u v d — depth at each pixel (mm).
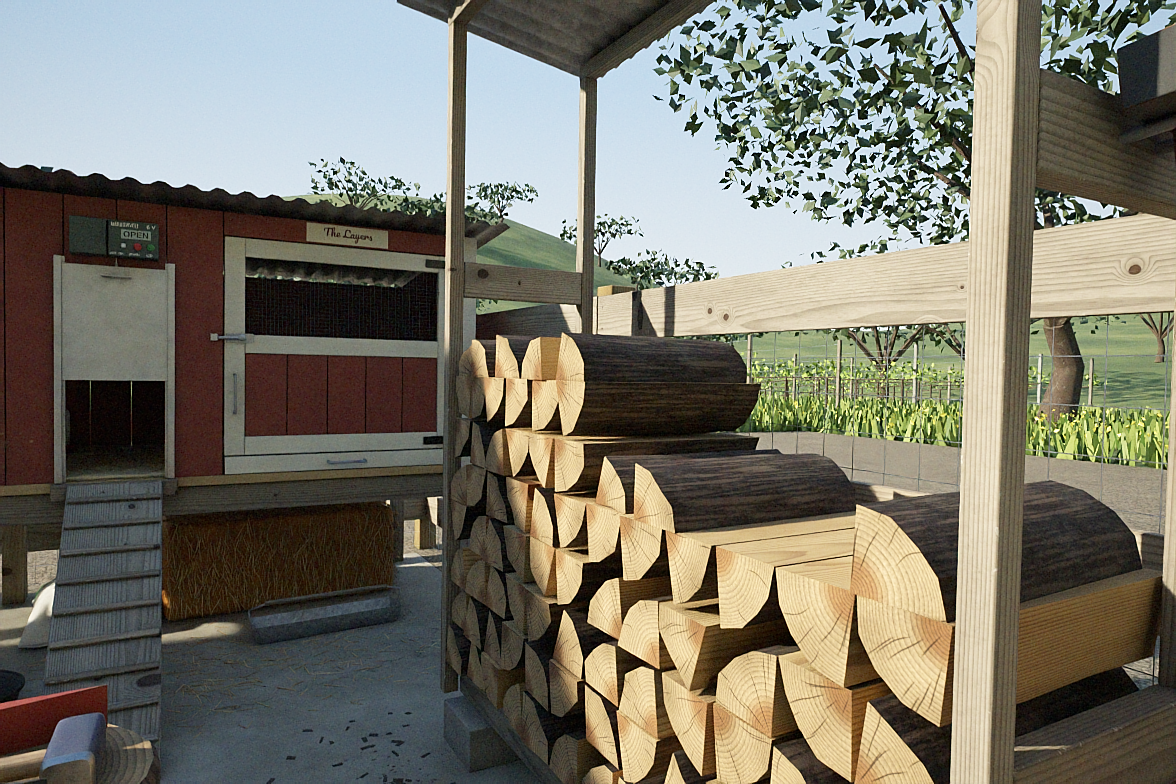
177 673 2260
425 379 2717
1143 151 737
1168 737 808
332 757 1793
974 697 660
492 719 1744
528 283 1995
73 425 2992
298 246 2484
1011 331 640
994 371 644
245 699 2094
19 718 724
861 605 778
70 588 1943
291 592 2917
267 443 2459
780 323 1622
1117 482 6891
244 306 2411
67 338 2175
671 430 1460
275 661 2366
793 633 853
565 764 1353
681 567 1046
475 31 2013
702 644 998
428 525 3877
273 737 1884
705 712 997
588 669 1280
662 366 1408
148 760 711
